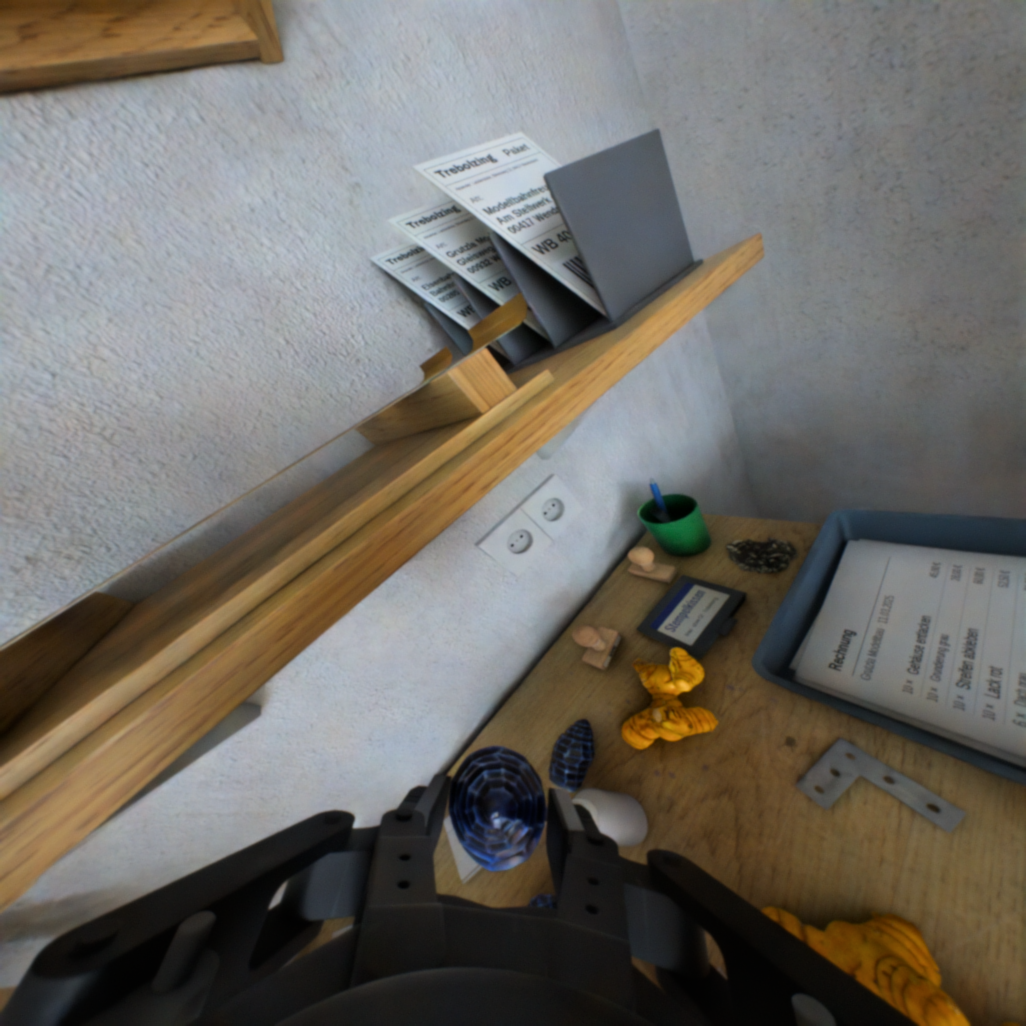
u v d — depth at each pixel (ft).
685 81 1.176
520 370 0.817
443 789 0.379
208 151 0.645
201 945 0.174
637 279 0.623
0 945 0.687
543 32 0.985
